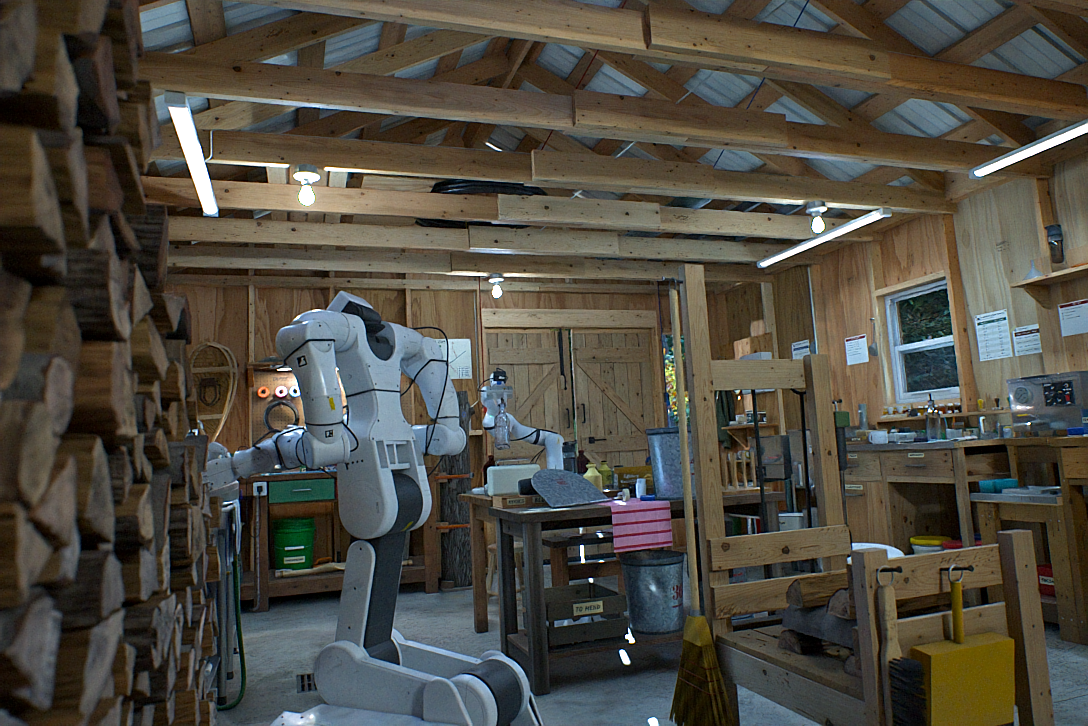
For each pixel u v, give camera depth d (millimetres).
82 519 600
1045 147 3446
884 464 4281
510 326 6364
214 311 5703
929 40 3822
